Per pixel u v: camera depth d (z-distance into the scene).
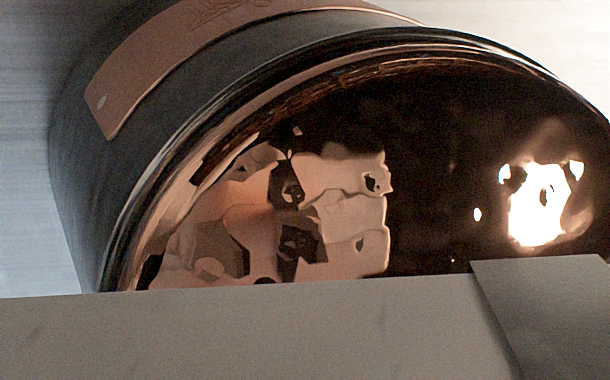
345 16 0.211
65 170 0.252
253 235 0.168
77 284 0.312
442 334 0.067
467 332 0.067
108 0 0.289
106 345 0.069
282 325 0.071
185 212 0.167
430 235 0.174
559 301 0.070
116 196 0.196
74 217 0.232
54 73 0.291
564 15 0.335
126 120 0.213
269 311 0.074
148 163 0.188
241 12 0.225
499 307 0.069
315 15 0.213
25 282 0.307
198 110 0.179
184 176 0.168
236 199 0.167
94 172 0.219
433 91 0.172
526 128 0.178
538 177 0.180
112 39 0.267
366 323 0.070
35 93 0.291
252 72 0.179
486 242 0.178
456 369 0.061
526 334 0.064
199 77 0.200
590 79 0.346
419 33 0.186
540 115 0.179
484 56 0.177
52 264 0.308
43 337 0.071
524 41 0.334
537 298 0.071
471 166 0.175
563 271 0.077
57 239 0.306
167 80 0.211
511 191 0.178
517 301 0.070
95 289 0.198
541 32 0.334
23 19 0.284
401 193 0.172
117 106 0.222
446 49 0.176
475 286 0.077
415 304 0.073
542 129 0.180
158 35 0.238
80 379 0.063
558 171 0.182
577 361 0.059
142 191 0.179
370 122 0.169
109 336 0.071
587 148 0.184
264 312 0.074
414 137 0.171
